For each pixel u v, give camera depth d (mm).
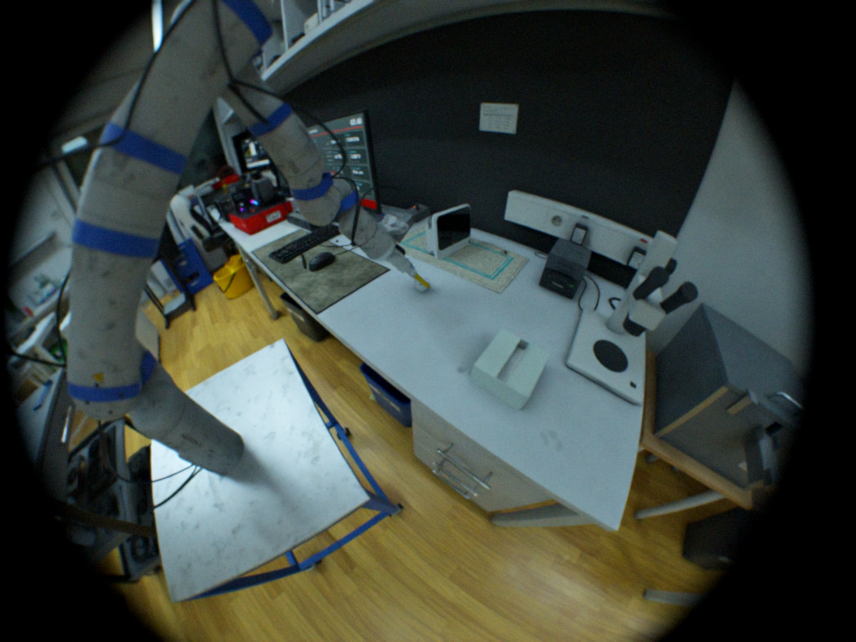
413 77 742
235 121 1845
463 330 562
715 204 338
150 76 76
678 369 474
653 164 423
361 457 991
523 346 477
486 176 841
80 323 106
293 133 248
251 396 454
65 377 372
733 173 258
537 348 449
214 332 1622
